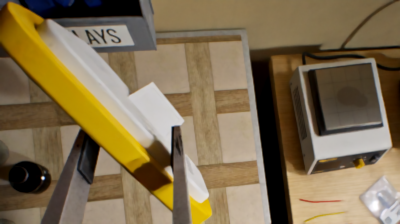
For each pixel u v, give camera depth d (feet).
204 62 1.414
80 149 0.452
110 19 0.609
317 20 1.480
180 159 0.455
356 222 1.672
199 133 1.391
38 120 1.311
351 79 1.442
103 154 1.335
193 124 1.390
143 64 1.379
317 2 1.351
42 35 0.402
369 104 1.445
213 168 1.389
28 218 1.282
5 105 1.298
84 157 0.451
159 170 0.486
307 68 1.475
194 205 0.547
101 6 0.678
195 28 1.428
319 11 1.414
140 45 0.708
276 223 2.179
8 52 0.374
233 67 1.429
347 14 1.462
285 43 1.646
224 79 1.420
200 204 0.599
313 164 1.508
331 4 1.376
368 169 1.699
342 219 1.663
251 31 1.503
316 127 1.462
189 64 1.405
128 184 1.340
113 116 0.459
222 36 1.432
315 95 1.443
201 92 1.404
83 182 0.454
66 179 0.416
